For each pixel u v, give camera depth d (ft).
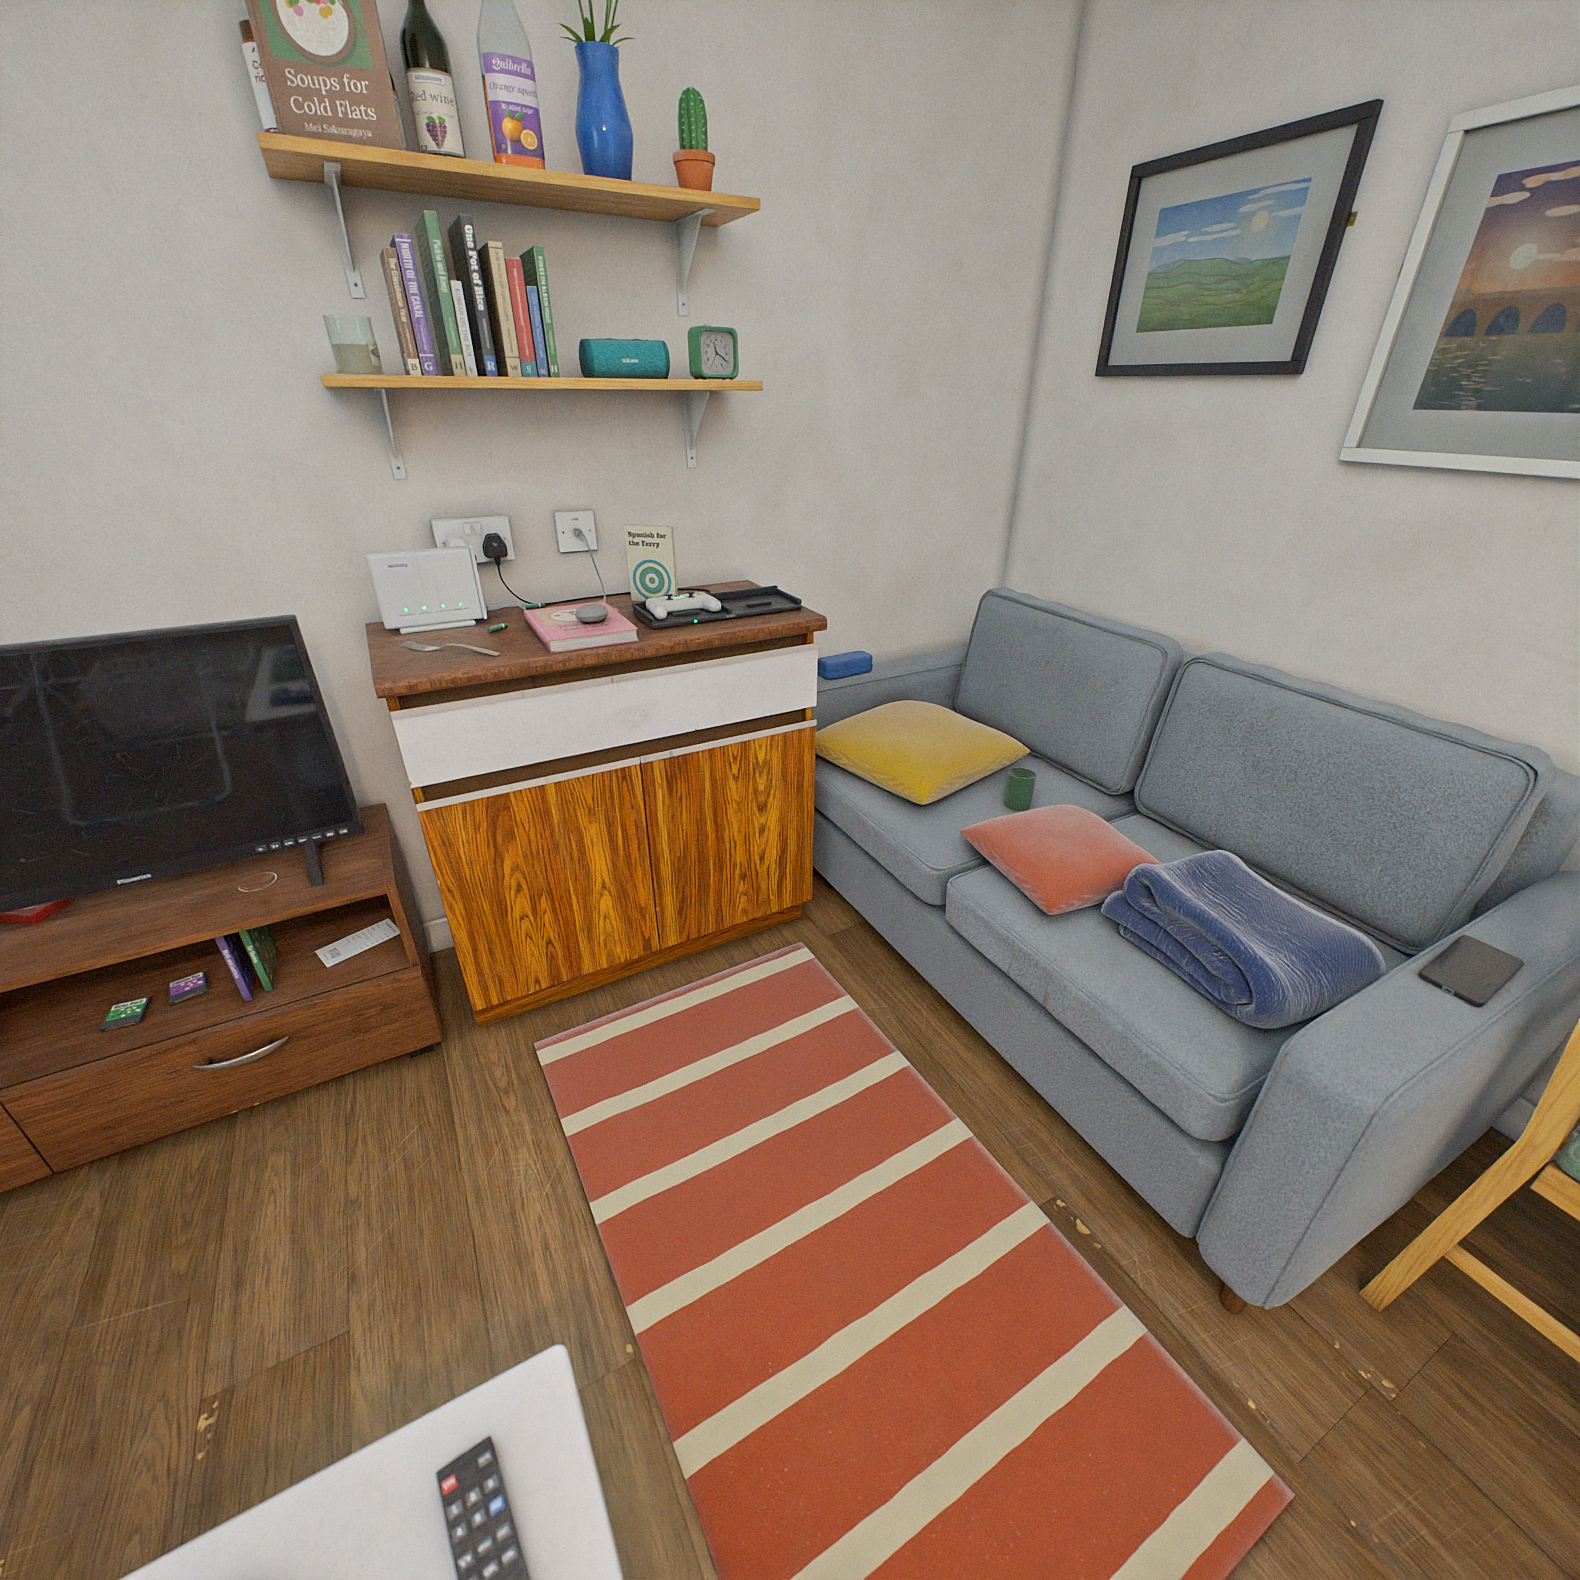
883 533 6.755
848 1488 3.248
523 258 4.393
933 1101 5.001
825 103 5.057
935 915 5.289
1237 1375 3.652
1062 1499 3.220
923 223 5.728
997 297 6.299
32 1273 4.023
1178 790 5.225
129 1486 3.250
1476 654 4.443
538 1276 4.031
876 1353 3.704
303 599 4.824
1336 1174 3.019
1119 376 6.049
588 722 4.759
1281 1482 3.267
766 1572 3.005
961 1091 5.118
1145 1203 4.422
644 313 5.070
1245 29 4.747
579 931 5.424
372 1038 4.978
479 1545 2.049
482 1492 2.153
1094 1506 3.197
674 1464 3.332
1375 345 4.531
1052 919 4.505
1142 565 6.256
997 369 6.599
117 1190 4.440
